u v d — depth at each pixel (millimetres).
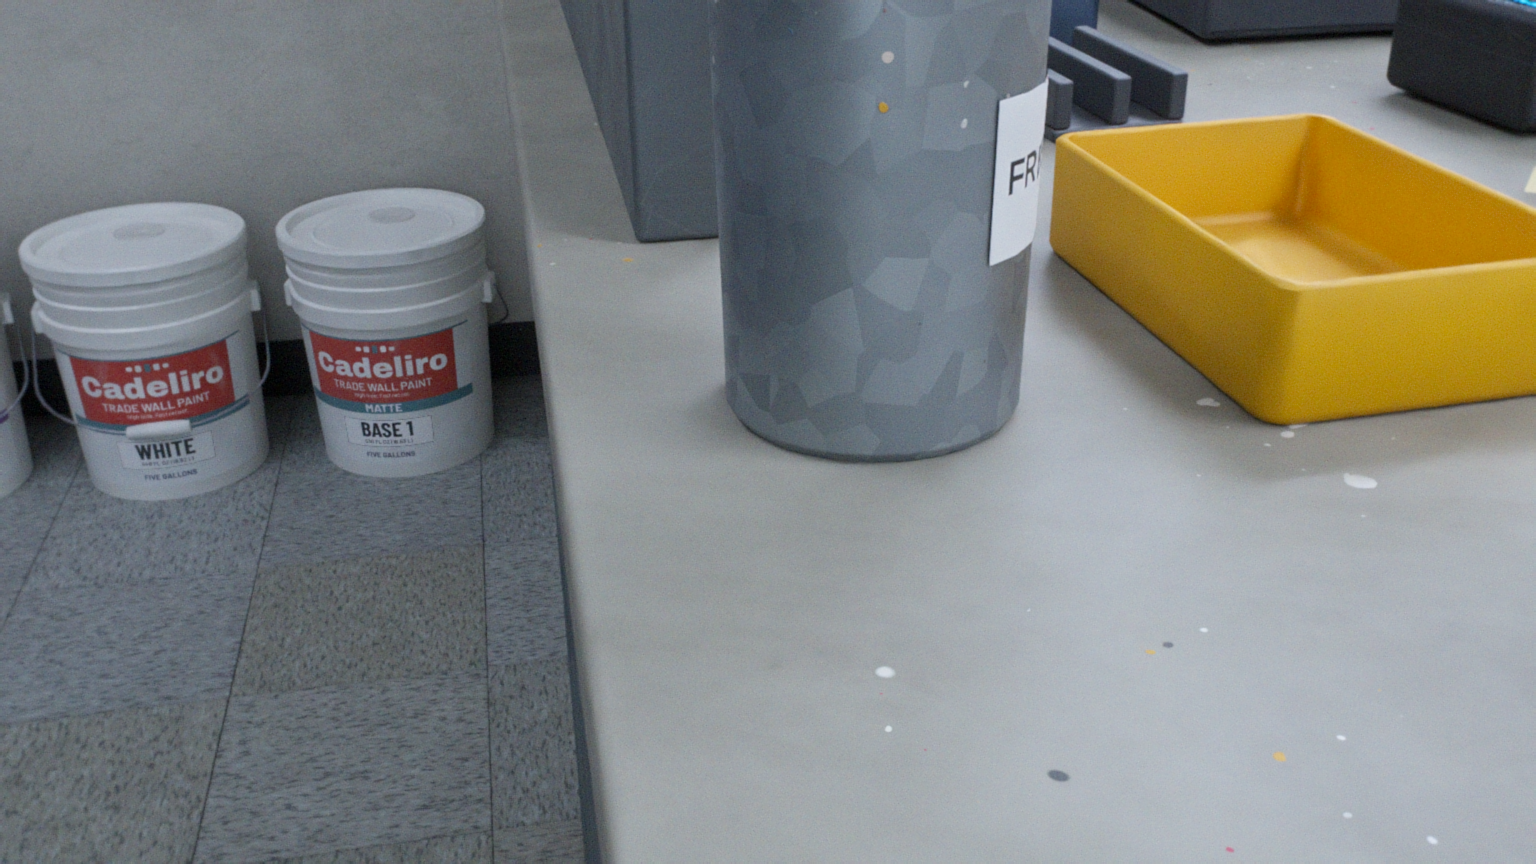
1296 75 747
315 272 2218
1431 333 399
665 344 458
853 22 338
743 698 300
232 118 2425
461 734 1787
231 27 2367
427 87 2459
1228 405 416
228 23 2364
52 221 2442
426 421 2329
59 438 2496
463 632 1977
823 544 352
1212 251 416
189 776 1726
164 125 2411
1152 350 450
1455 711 294
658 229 537
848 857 259
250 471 2377
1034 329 466
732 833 265
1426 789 274
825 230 361
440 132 2494
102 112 2386
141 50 2358
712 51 372
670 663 311
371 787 1704
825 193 357
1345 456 389
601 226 557
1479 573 338
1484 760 281
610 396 426
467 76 2464
